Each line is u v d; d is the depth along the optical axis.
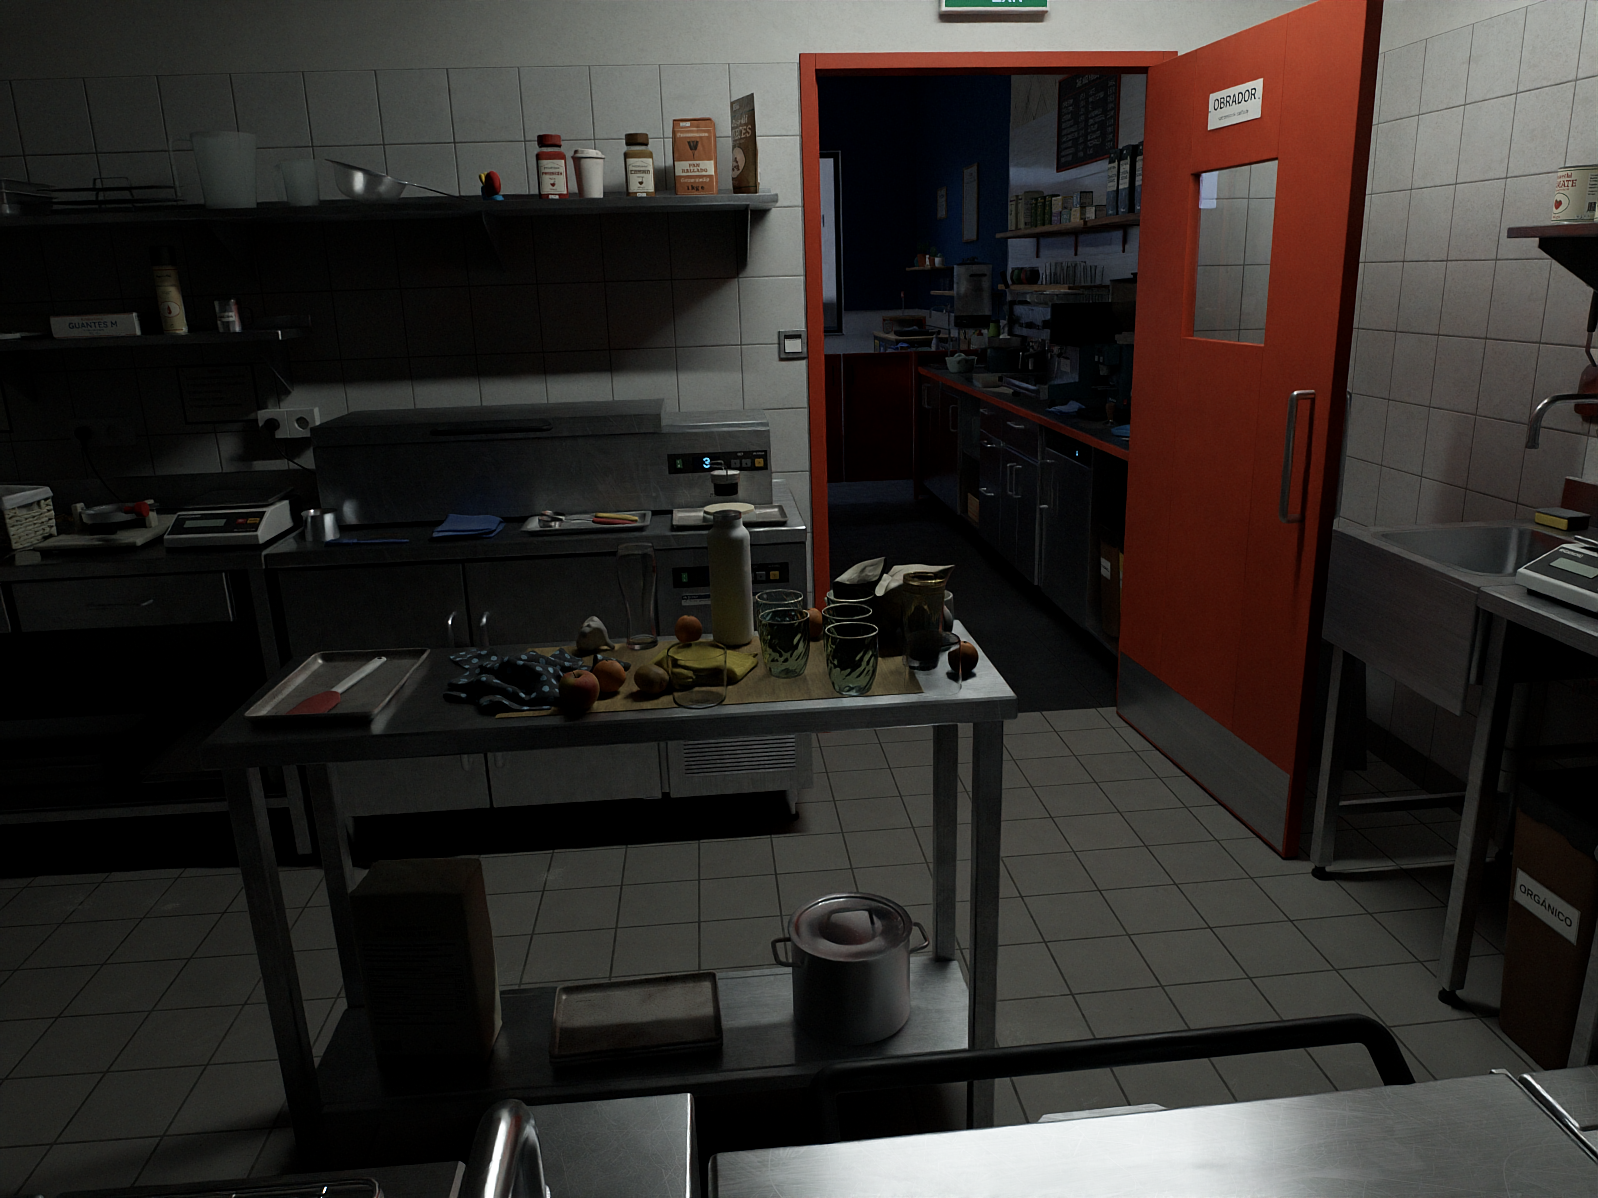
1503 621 2.084
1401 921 2.621
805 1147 0.788
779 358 3.458
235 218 2.944
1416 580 2.302
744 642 1.948
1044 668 4.370
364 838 3.166
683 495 3.048
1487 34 2.824
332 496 2.956
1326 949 2.524
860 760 3.590
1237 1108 0.811
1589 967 1.908
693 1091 1.881
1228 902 2.726
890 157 10.216
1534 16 2.659
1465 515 3.025
